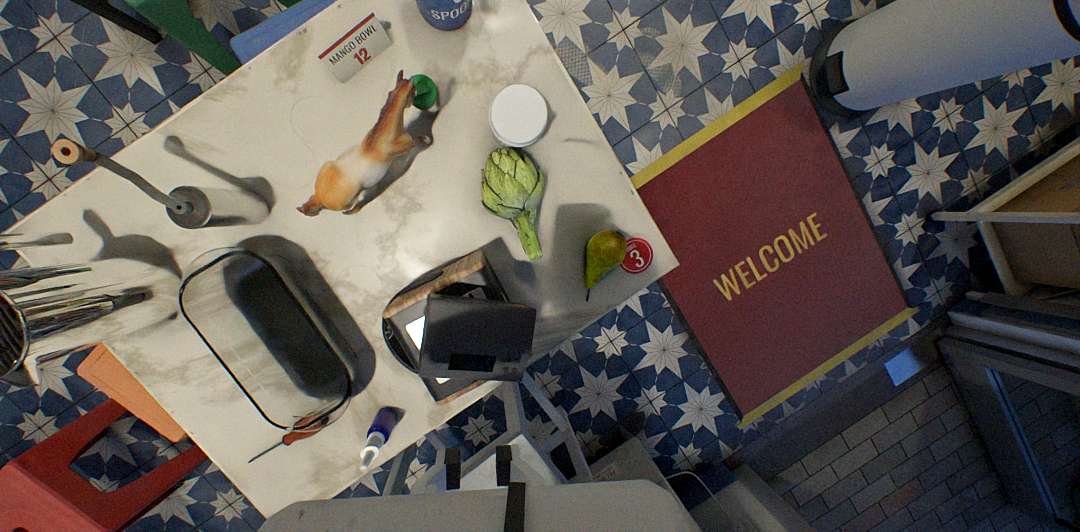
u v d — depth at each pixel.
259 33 0.778
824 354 1.498
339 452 0.618
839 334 1.491
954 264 1.494
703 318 1.433
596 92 1.285
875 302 1.484
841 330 1.489
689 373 1.467
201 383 0.583
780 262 1.426
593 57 1.268
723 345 1.456
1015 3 0.855
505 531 0.161
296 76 0.532
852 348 1.510
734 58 1.307
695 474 1.535
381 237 0.574
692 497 1.469
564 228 0.595
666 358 1.450
